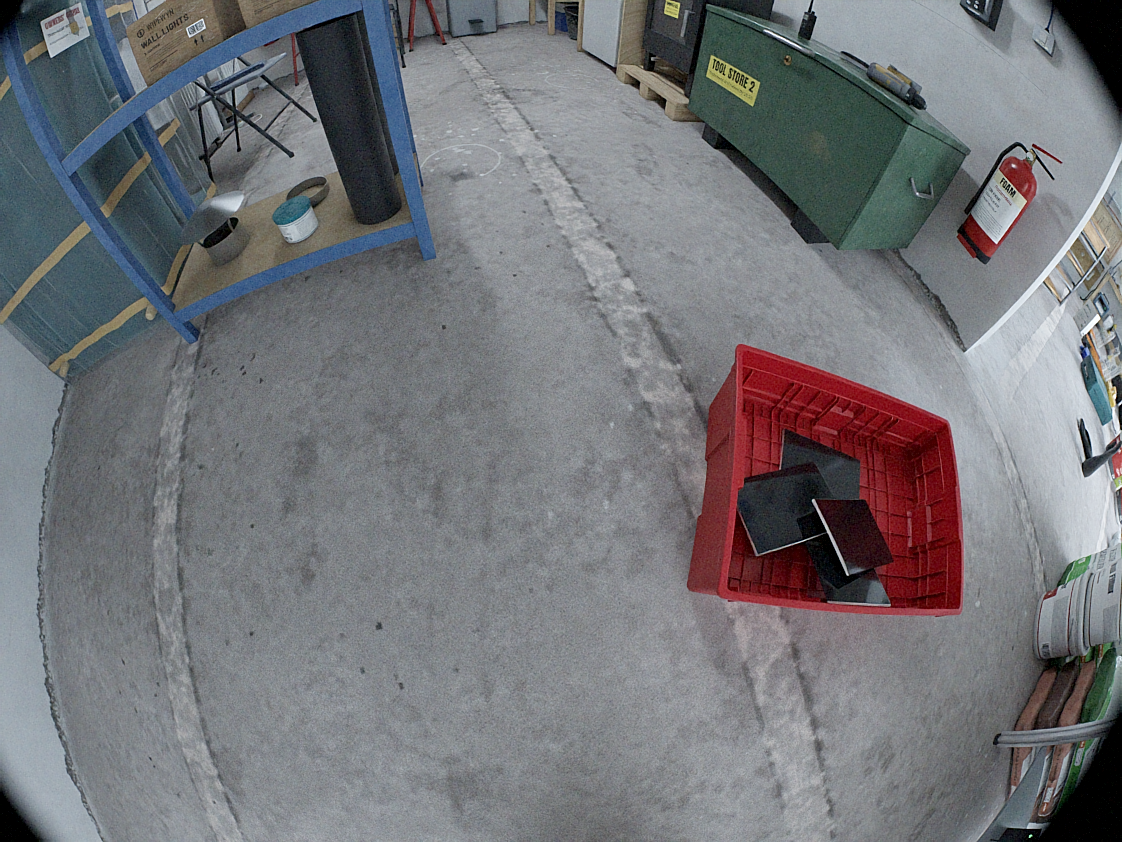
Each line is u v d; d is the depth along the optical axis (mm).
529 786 475
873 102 568
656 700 543
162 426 764
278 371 831
